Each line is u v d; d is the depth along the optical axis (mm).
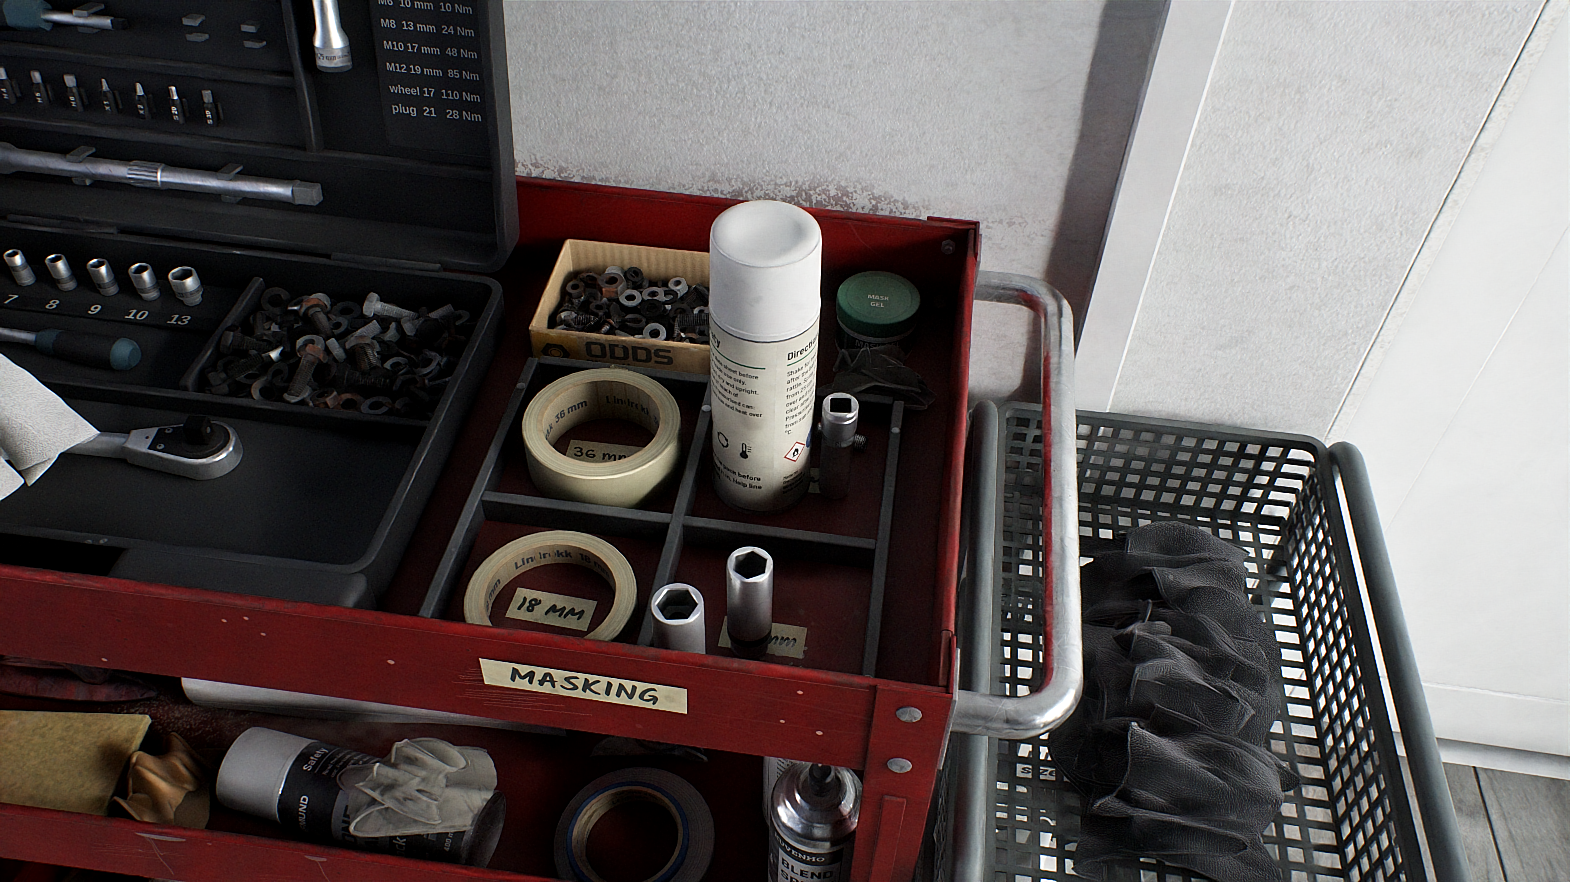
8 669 1032
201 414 835
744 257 655
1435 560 1314
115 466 802
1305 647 981
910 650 728
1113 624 975
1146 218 876
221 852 877
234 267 909
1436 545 1298
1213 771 841
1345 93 818
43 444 726
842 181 918
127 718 982
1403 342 1113
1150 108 816
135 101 884
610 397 839
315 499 787
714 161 921
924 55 838
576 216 923
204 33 856
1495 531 1271
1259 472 1036
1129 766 850
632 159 930
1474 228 1023
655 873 933
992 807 768
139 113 892
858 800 805
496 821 942
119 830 872
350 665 672
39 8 843
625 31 856
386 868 859
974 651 823
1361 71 806
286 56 857
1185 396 1022
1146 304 961
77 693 1020
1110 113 850
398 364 867
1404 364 1131
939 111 866
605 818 962
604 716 674
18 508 776
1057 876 850
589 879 906
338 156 882
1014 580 1025
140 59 864
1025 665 967
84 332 859
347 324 888
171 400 828
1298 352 974
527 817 961
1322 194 872
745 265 654
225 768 920
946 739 645
